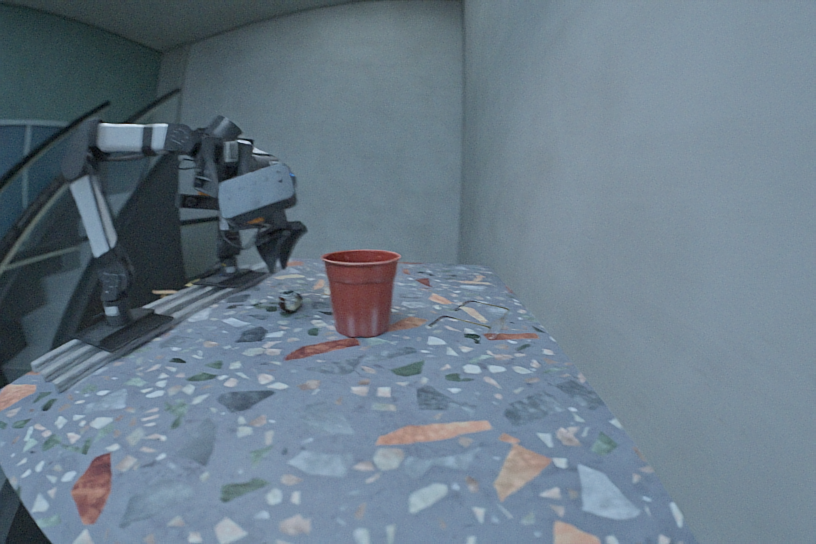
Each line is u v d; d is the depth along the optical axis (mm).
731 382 204
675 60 254
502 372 477
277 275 1086
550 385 431
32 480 103
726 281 232
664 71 288
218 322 630
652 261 392
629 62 370
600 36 437
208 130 499
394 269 593
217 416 330
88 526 110
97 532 111
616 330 490
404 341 591
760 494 101
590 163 590
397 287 971
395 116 3256
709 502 173
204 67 3192
